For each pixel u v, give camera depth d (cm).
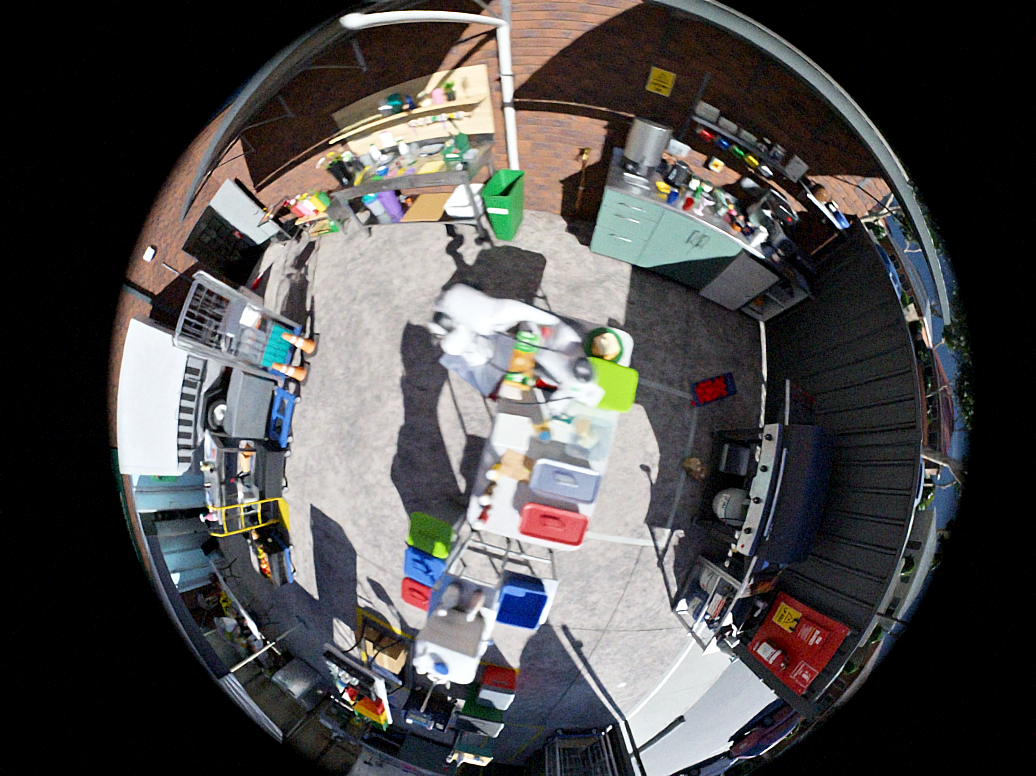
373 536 175.8
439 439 191.0
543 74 70.1
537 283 212.4
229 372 200.8
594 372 58.0
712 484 172.2
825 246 96.3
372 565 170.4
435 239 222.5
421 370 199.7
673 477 186.7
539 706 137.7
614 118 100.1
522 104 100.3
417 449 189.5
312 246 231.4
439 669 54.0
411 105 84.5
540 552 177.4
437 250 219.8
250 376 148.2
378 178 135.4
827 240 90.5
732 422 193.8
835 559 57.2
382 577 168.7
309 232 238.6
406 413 194.0
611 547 177.8
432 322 72.3
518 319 68.6
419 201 205.3
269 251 240.9
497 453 117.7
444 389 197.3
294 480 180.6
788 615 65.3
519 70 66.9
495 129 127.8
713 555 169.0
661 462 188.7
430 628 69.0
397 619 160.1
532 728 123.9
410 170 133.2
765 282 147.2
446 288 212.0
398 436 190.9
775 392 181.0
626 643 158.5
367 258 221.1
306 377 196.6
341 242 228.4
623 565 174.8
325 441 188.7
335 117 71.2
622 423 193.7
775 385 182.0
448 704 121.5
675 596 167.3
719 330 208.0
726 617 99.4
